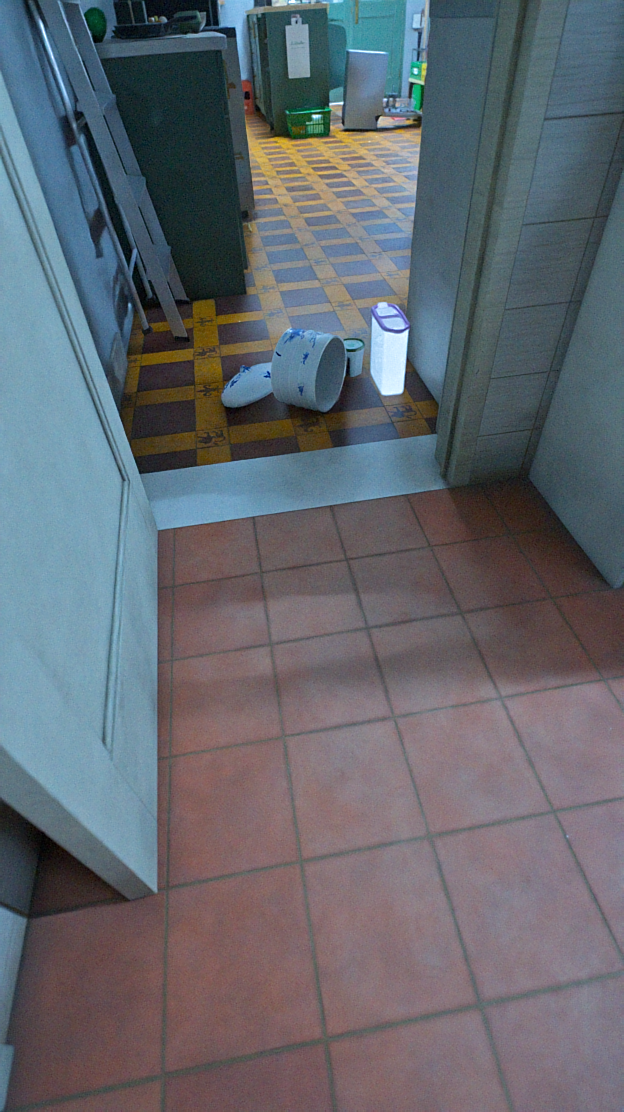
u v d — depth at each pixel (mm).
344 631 1086
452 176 1346
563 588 1136
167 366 1963
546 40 790
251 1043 657
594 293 1045
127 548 962
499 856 787
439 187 1433
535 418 1278
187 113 1958
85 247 1674
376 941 722
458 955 707
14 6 1334
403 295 2332
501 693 971
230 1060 648
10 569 514
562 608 1099
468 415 1240
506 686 981
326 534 1290
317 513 1345
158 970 712
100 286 1795
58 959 726
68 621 641
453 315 1325
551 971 691
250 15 6081
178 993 694
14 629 483
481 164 990
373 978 695
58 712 537
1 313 604
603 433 1082
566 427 1204
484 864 780
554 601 1114
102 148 1645
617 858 777
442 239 1464
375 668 1021
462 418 1254
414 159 4379
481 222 999
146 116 1946
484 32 1102
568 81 829
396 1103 615
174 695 1002
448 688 984
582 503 1187
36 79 1426
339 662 1035
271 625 1106
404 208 3333
